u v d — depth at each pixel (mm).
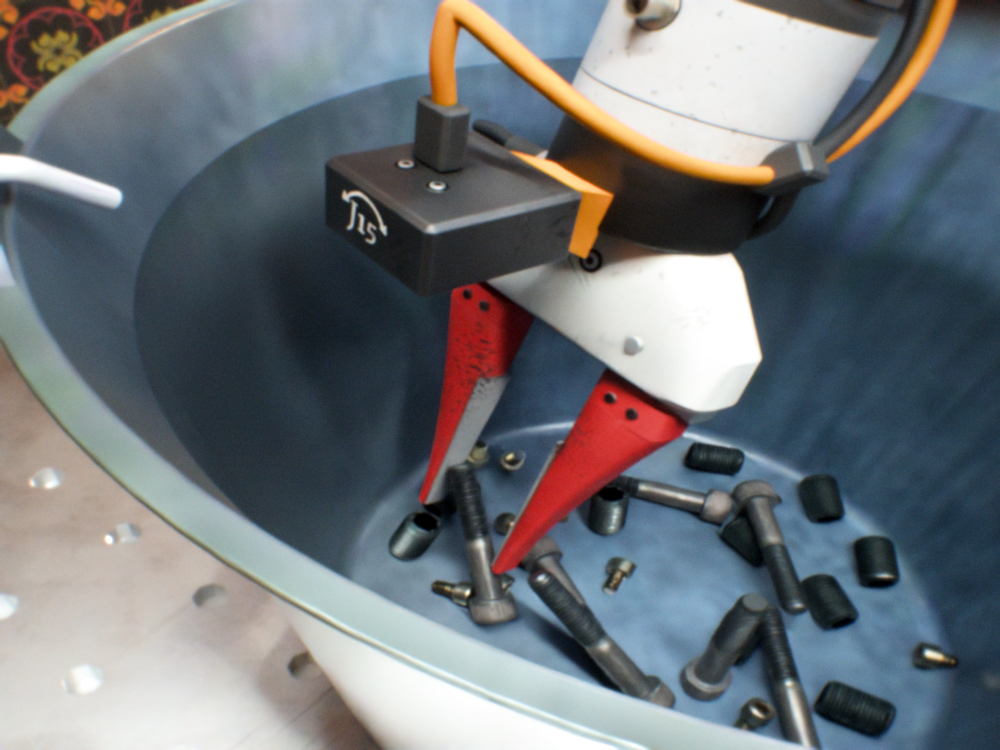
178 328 221
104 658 331
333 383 330
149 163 218
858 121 237
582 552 378
